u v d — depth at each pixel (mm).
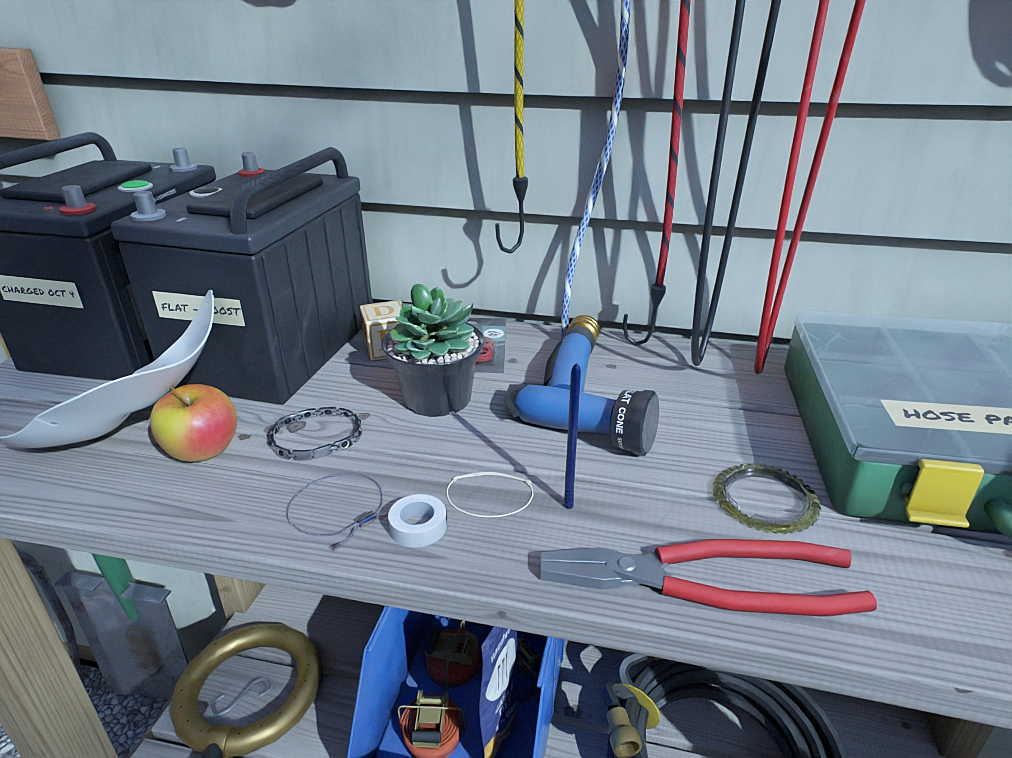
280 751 866
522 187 644
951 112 592
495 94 667
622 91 620
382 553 458
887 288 671
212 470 535
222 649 963
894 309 677
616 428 528
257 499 505
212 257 551
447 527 479
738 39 505
